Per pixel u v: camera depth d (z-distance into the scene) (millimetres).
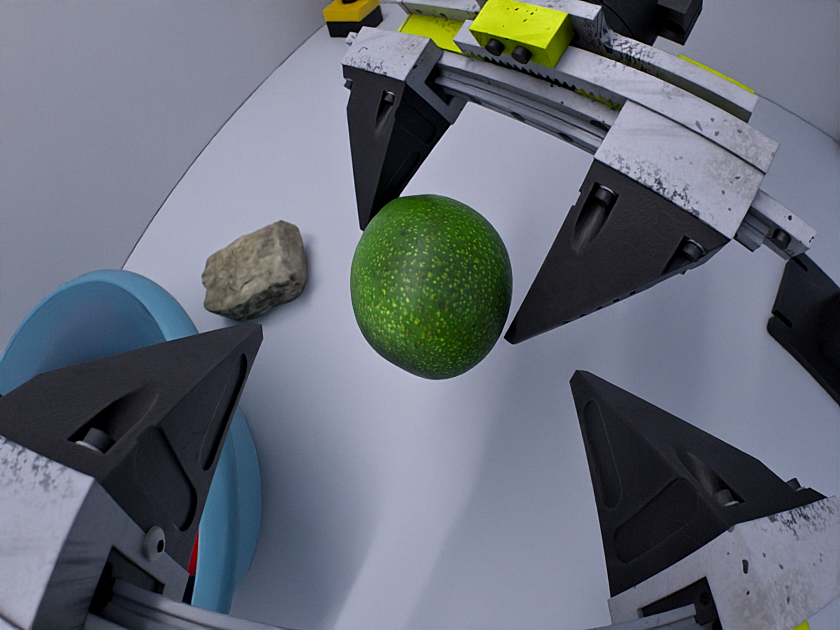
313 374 311
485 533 253
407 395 296
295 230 332
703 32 368
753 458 64
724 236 74
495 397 289
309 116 434
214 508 152
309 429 294
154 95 334
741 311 287
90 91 256
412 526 260
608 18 84
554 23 83
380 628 231
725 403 261
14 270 245
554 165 364
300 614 239
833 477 215
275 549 260
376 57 129
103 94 273
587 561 235
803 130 366
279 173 401
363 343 316
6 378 206
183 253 377
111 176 327
